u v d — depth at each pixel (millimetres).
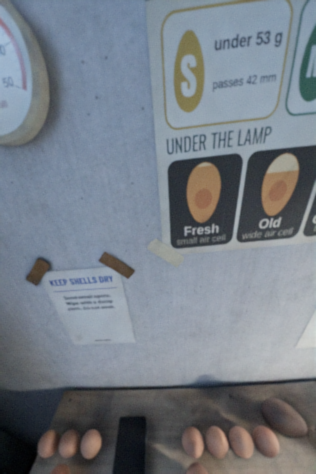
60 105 158
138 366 372
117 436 307
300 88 145
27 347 351
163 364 366
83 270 246
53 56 141
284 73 141
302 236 214
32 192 198
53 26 132
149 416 350
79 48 138
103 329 309
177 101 153
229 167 179
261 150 170
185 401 368
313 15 123
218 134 165
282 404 301
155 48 137
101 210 206
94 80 149
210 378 391
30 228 220
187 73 144
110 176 187
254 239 217
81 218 212
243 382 398
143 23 130
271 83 145
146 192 195
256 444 268
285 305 274
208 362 358
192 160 176
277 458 269
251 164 176
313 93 147
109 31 133
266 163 175
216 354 343
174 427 328
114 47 138
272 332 307
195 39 133
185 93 150
